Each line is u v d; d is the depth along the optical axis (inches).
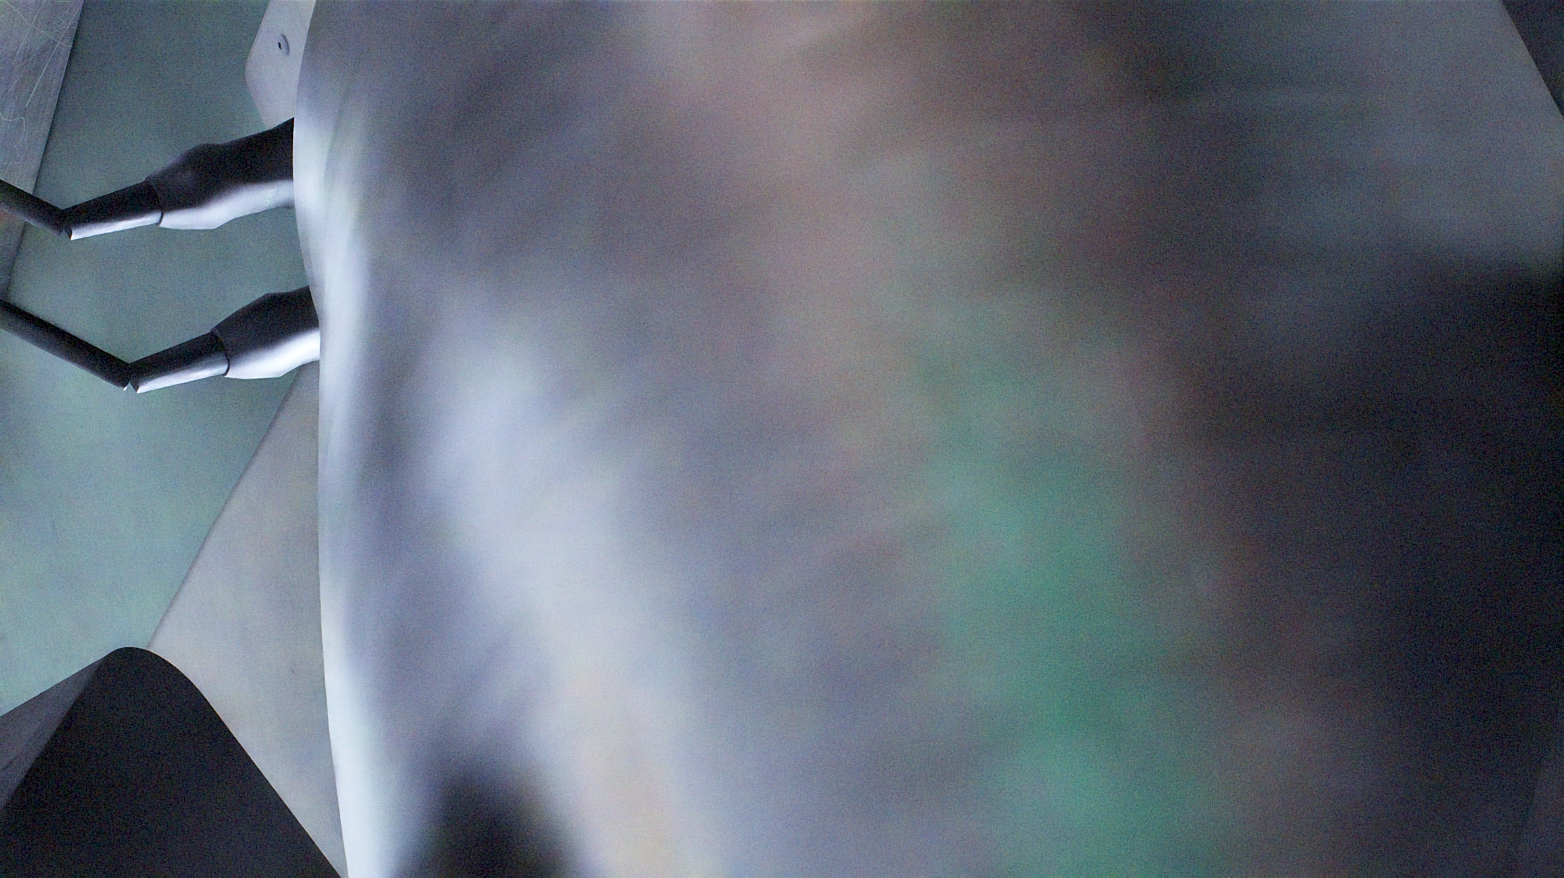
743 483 3.71
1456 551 3.28
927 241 3.83
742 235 4.03
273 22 22.99
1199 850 3.02
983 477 3.50
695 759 3.48
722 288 3.98
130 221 21.63
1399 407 3.46
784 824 3.32
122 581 39.24
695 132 4.26
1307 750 3.08
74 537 40.97
